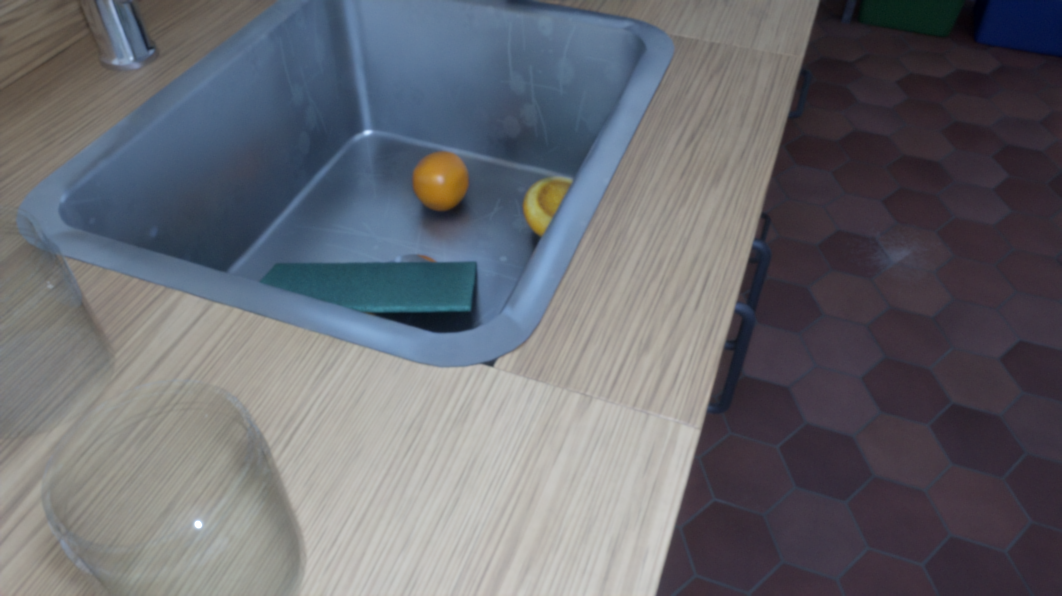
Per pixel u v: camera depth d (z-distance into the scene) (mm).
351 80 876
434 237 806
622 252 530
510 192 857
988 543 1368
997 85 2394
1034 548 1362
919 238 1912
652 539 388
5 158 597
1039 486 1446
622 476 412
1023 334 1701
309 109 825
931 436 1519
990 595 1304
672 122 637
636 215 557
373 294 684
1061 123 2256
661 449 424
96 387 449
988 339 1690
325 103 851
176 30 734
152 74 681
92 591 368
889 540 1370
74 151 604
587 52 765
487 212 834
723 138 622
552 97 813
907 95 2354
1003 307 1756
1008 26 2499
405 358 464
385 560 380
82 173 582
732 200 569
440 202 805
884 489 1439
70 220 573
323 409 440
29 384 450
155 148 636
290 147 811
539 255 525
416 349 469
